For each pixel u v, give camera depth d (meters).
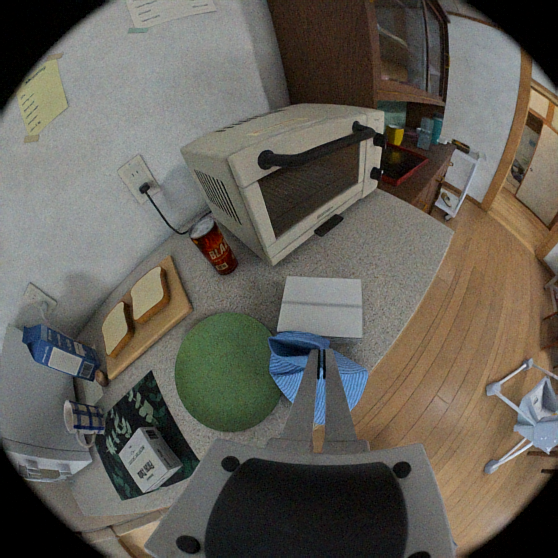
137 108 0.219
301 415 0.081
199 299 0.362
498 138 0.704
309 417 0.079
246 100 0.384
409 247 0.341
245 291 0.353
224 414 0.225
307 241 0.393
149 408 0.245
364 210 0.420
